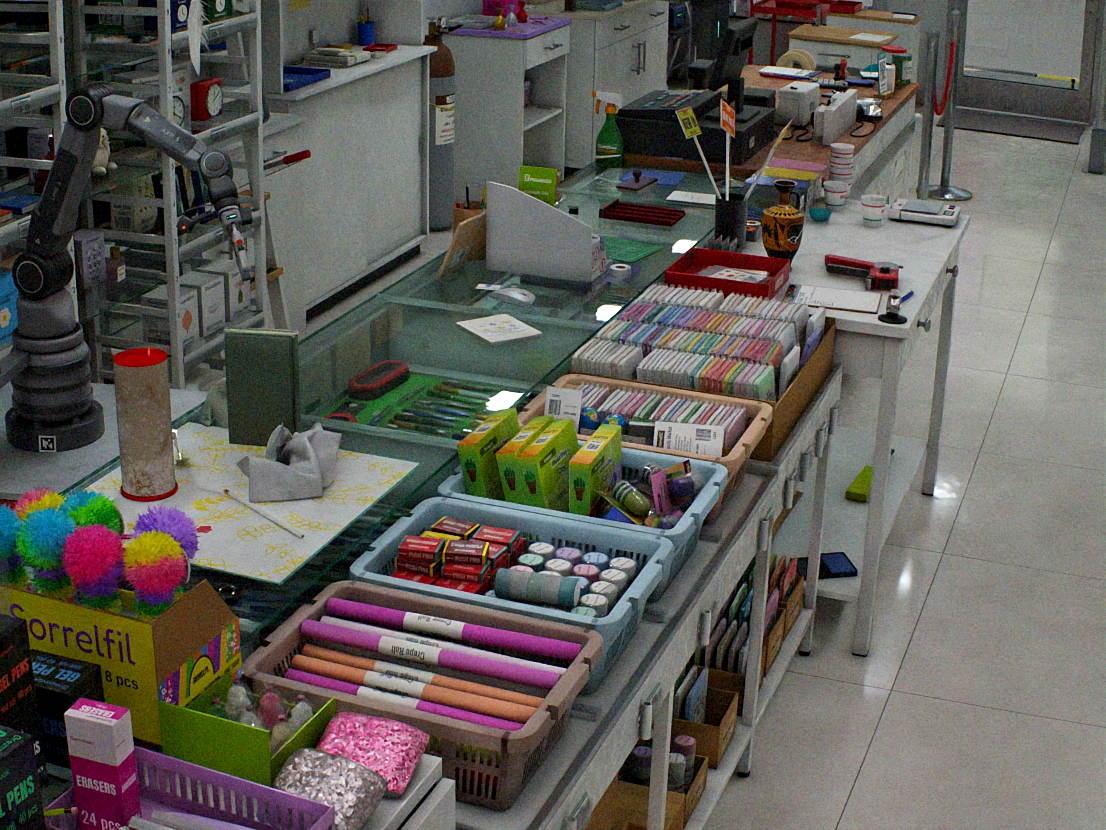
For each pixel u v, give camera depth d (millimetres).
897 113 6106
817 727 3780
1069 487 5058
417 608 2496
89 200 4418
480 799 2244
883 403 3853
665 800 2890
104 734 1831
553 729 2352
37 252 3191
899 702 3880
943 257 4303
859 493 4546
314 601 2488
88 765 1856
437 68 7374
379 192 6818
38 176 4031
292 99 5936
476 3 8191
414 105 6998
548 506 2884
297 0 6521
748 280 3973
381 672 2366
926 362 6111
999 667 4027
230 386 2944
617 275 3947
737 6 11138
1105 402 5757
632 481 2980
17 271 3207
